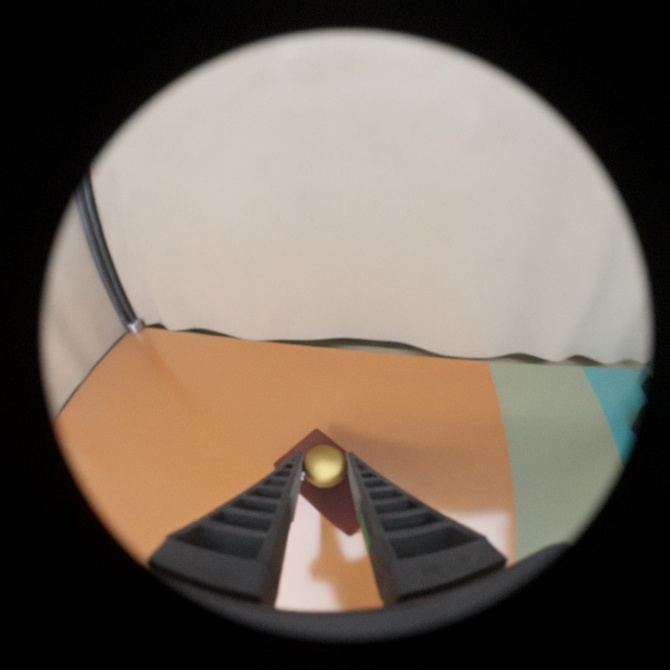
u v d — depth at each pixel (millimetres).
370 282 269
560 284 199
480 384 245
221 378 278
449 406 228
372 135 164
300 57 107
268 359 304
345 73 121
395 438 206
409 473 177
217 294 302
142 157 178
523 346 270
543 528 102
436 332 277
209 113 140
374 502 78
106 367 299
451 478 167
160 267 298
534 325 246
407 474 176
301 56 106
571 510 101
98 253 263
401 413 228
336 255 256
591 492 104
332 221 230
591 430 157
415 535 53
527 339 262
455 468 173
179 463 179
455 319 254
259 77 120
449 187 174
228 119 150
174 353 324
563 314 214
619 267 152
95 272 286
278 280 277
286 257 256
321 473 121
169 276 311
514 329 250
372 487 92
